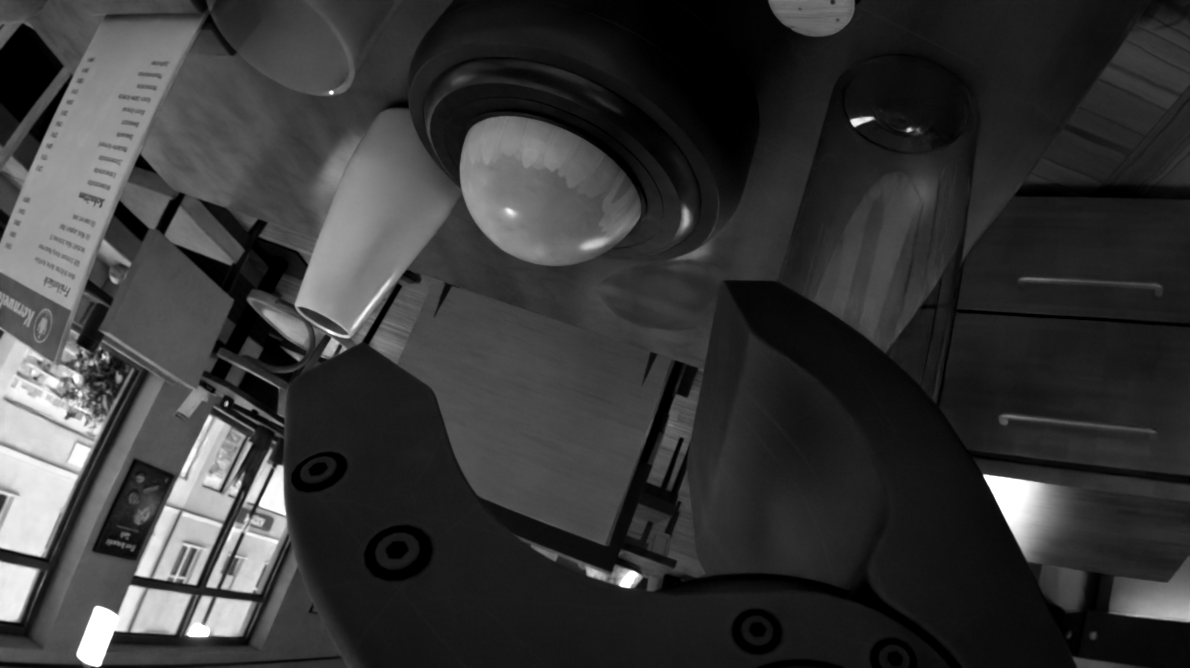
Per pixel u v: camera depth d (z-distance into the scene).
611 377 1.074
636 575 2.540
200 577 5.138
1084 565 1.185
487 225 0.253
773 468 0.127
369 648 0.069
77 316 3.027
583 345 1.096
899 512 0.087
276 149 0.490
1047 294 1.047
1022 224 1.132
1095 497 0.881
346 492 0.089
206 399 3.313
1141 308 0.943
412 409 0.104
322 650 7.456
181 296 1.760
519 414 1.072
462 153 0.255
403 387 0.109
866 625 0.074
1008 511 1.064
